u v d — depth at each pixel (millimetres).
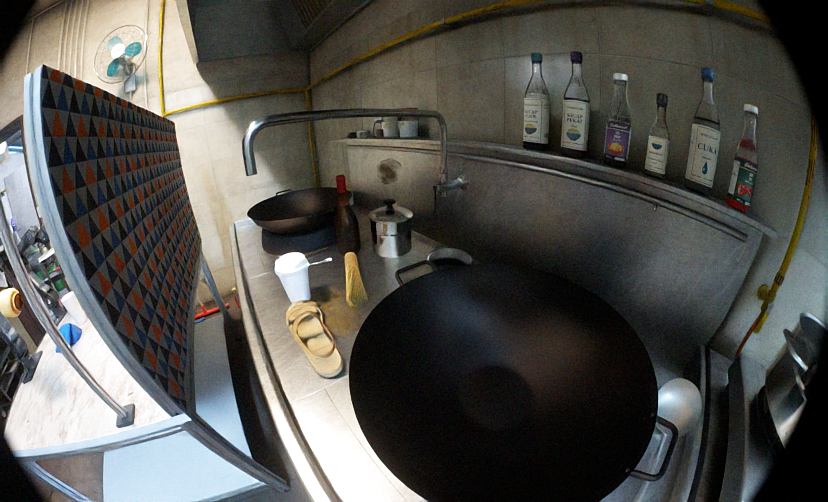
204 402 817
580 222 559
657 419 150
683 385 230
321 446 312
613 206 471
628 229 451
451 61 754
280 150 1872
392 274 770
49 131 97
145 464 440
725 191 236
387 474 274
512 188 706
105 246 263
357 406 248
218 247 1804
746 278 206
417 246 931
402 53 918
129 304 307
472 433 296
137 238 407
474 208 852
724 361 231
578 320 388
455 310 479
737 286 214
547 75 525
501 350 434
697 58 183
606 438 192
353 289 621
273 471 753
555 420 280
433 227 1061
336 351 479
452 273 497
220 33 1142
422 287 472
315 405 383
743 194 168
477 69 691
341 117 471
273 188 1951
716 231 256
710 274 279
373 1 917
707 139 211
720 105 184
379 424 251
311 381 431
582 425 242
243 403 1061
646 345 442
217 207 1703
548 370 369
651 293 423
